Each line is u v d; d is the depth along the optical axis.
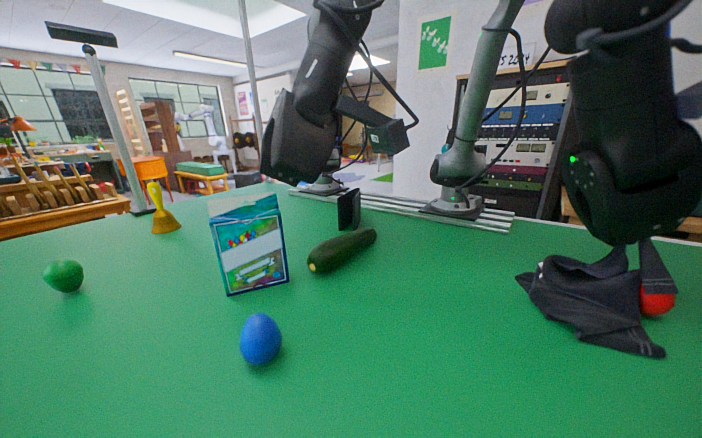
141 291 0.397
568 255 0.457
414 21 1.956
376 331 0.304
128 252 0.530
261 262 0.379
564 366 0.253
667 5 0.194
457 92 1.476
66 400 0.237
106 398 0.238
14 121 1.826
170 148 4.850
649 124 0.225
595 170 0.256
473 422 0.208
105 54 4.644
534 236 0.536
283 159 0.311
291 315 0.335
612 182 0.253
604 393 0.227
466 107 0.511
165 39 4.009
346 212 0.612
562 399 0.223
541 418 0.209
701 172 0.237
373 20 3.570
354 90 9.508
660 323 0.301
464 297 0.357
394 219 0.661
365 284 0.395
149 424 0.215
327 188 0.855
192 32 3.765
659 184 0.252
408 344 0.284
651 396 0.223
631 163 0.239
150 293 0.392
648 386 0.231
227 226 0.343
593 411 0.213
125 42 4.076
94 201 1.787
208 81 6.568
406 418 0.213
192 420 0.217
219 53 4.830
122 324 0.330
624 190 0.259
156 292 0.394
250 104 6.816
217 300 0.370
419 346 0.281
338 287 0.390
